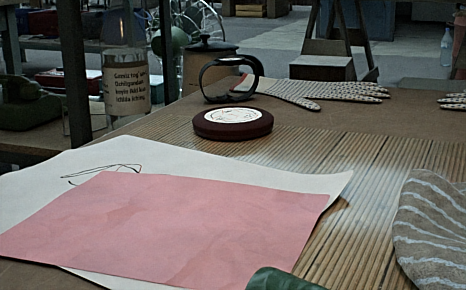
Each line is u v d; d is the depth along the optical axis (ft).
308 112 2.384
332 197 1.521
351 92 2.611
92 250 1.288
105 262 1.238
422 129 2.156
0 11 7.823
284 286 0.959
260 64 3.968
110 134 2.116
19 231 1.376
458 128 2.166
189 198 1.540
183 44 5.602
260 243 1.310
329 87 2.740
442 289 1.049
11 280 1.191
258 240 1.323
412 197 1.396
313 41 10.292
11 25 7.978
